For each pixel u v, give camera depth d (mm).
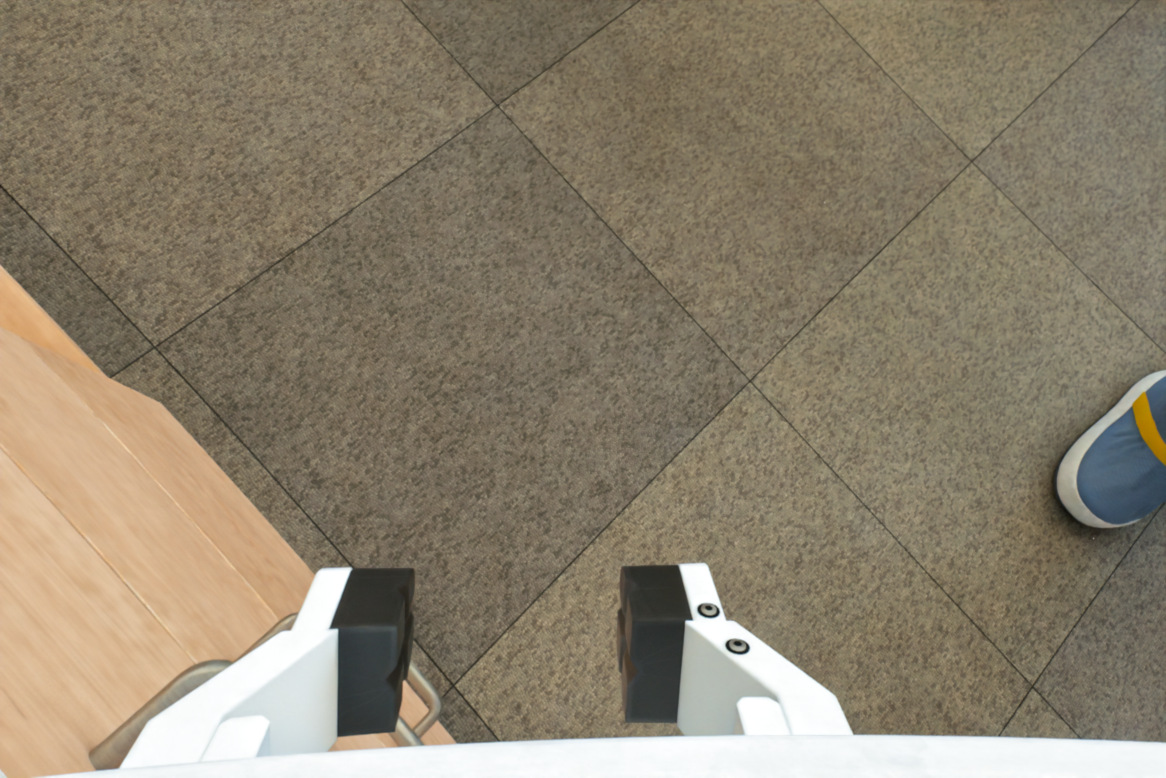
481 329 1068
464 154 1125
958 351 1208
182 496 622
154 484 578
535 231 1119
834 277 1197
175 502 591
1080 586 1153
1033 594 1136
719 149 1212
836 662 1057
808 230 1208
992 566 1134
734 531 1071
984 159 1305
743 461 1098
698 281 1151
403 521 990
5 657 260
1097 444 1157
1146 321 1287
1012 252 1271
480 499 1015
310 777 91
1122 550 1180
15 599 292
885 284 1212
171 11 1091
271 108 1086
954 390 1191
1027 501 1169
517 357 1069
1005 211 1288
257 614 545
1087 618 1143
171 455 708
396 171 1099
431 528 995
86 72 1049
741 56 1261
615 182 1163
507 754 95
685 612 133
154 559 450
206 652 408
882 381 1171
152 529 490
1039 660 1114
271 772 91
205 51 1087
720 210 1186
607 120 1185
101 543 401
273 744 117
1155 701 1133
